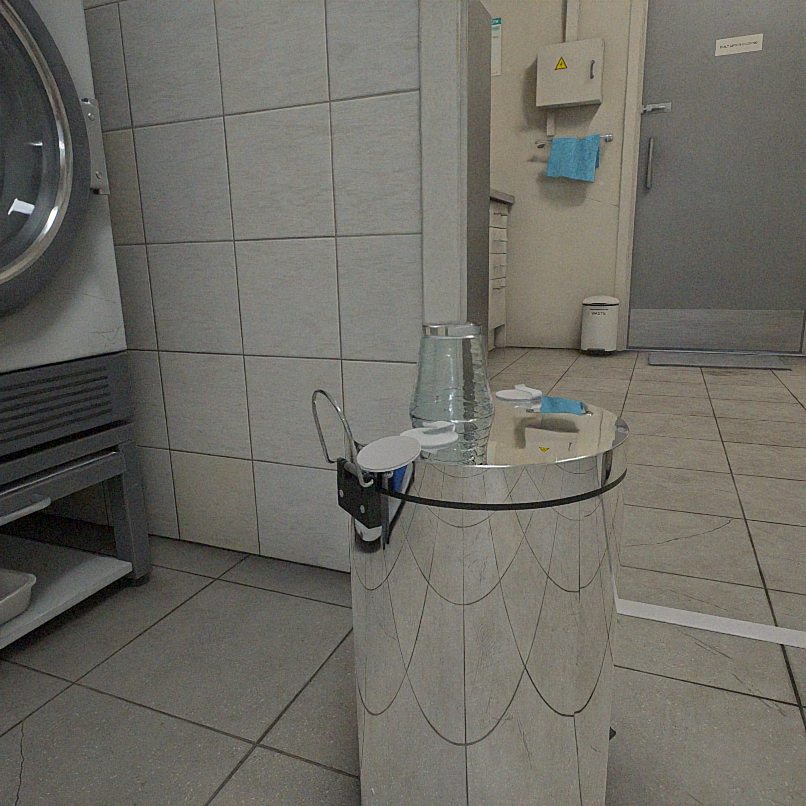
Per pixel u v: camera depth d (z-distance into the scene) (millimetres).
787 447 1801
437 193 903
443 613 474
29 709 809
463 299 935
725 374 2877
